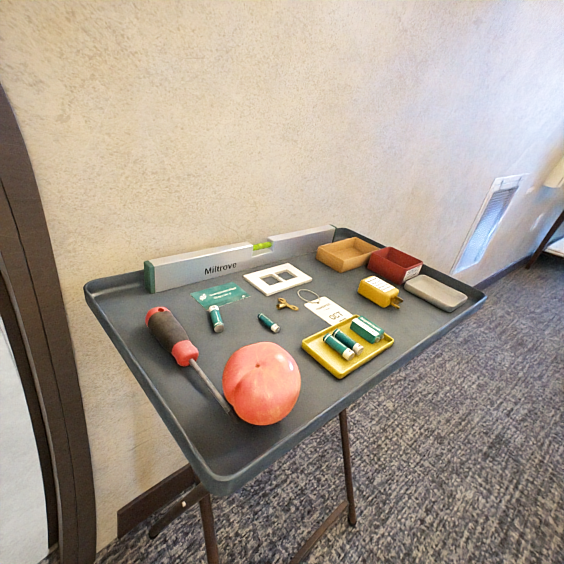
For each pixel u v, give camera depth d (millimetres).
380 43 721
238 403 338
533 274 2919
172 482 967
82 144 456
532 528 1143
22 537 934
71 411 630
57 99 423
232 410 384
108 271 560
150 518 965
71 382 600
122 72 450
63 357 568
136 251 575
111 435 741
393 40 741
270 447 353
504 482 1236
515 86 1232
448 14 822
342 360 478
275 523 995
